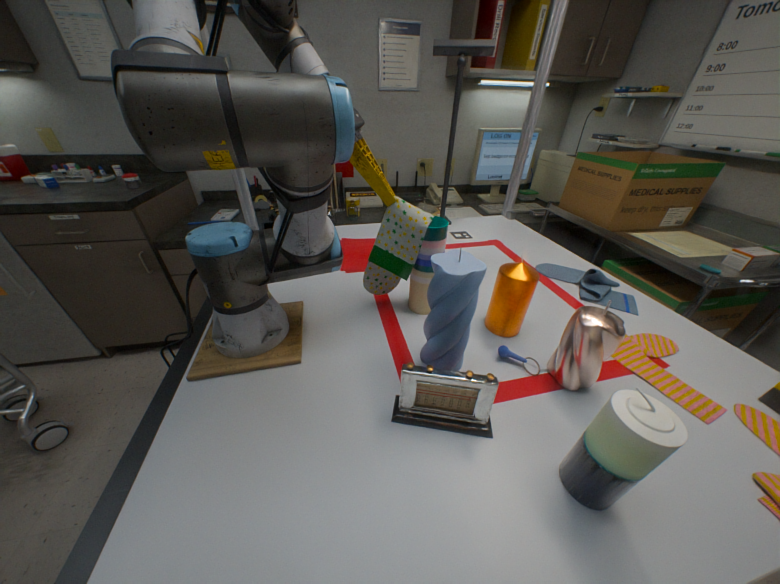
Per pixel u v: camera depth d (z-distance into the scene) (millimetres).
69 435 1251
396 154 1831
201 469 340
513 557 280
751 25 1047
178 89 202
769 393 427
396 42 1512
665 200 1100
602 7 1331
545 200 1879
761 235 1072
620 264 1116
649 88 1358
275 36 373
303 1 1365
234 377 454
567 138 1923
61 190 1289
